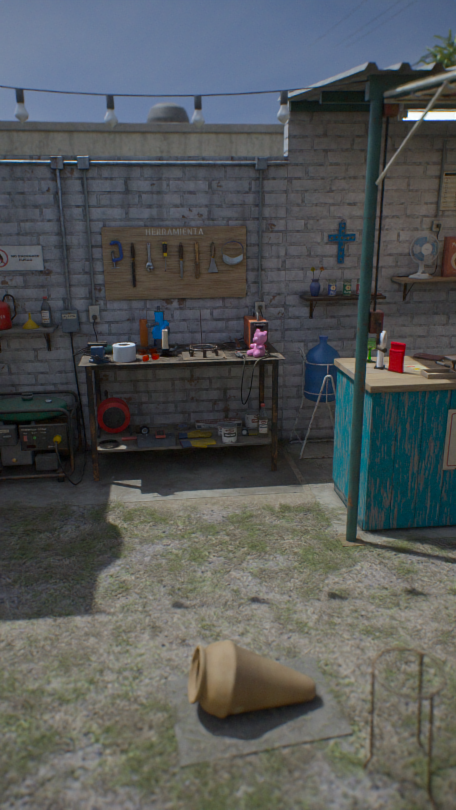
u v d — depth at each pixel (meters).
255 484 4.237
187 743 2.153
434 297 4.871
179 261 4.545
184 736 2.181
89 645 2.658
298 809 1.924
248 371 4.871
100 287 4.556
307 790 1.986
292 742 2.146
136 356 4.294
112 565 3.265
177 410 4.900
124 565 3.263
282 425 5.040
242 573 3.178
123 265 4.508
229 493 4.102
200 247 4.534
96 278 4.532
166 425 4.786
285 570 3.202
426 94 2.507
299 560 3.294
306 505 3.911
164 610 2.886
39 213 4.363
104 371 4.743
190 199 4.450
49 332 4.389
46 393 4.598
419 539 3.501
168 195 4.424
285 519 3.743
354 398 3.231
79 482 4.300
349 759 2.095
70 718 2.276
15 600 2.979
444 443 3.458
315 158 4.467
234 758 2.097
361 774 2.041
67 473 4.306
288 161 4.452
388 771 2.036
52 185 4.319
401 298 4.842
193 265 4.565
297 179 4.498
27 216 4.358
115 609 2.898
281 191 4.510
